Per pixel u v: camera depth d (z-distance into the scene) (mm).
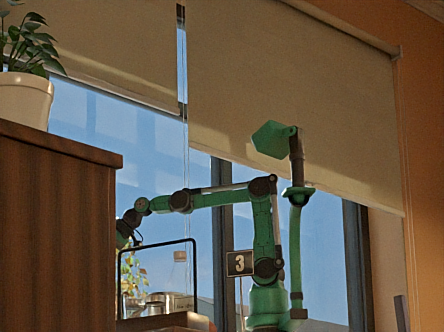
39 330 2048
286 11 4962
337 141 5023
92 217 2196
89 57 4035
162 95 4268
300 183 2584
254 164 4561
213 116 4454
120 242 3021
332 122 5026
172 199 2981
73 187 2177
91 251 2176
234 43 4648
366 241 5384
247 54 4695
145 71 4228
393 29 5638
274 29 4869
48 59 2330
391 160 5305
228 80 4566
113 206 2242
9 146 2086
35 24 2278
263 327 2807
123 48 4169
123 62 4154
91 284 2159
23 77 2230
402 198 5378
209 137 4411
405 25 5729
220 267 4644
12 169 2080
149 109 4585
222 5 4648
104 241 2206
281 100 4794
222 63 4564
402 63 5632
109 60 4104
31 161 2116
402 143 5381
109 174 2253
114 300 2193
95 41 4073
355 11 5422
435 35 5927
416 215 5435
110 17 4154
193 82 4410
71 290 2121
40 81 2249
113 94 4410
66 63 3949
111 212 2235
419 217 5451
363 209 5421
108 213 2229
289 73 4877
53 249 2110
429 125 5695
